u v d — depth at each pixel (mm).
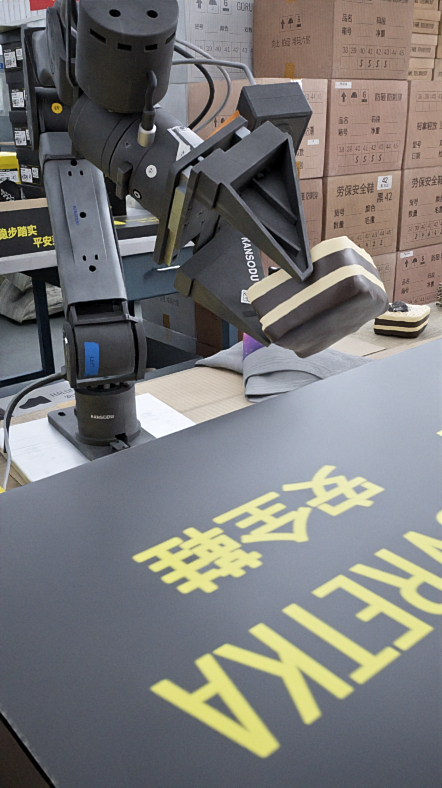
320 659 164
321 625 175
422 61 2686
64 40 519
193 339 2849
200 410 893
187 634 172
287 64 2489
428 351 368
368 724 146
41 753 141
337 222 2567
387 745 141
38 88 761
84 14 421
